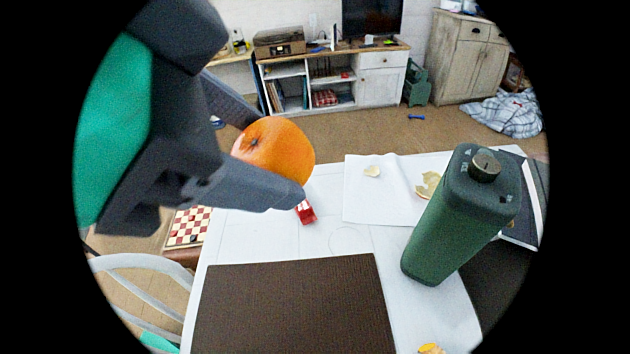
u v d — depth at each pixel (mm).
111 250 1215
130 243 1250
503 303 256
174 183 65
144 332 759
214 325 286
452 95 1923
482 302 267
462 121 1838
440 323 261
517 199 159
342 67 2095
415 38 1956
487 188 173
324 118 2067
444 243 217
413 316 274
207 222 865
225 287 327
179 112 53
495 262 304
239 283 330
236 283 330
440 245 222
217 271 347
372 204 416
